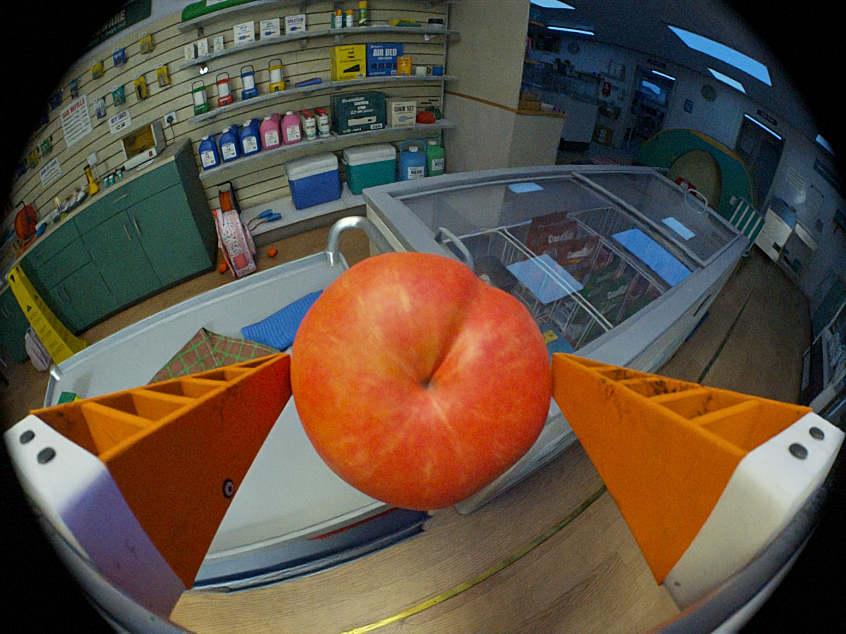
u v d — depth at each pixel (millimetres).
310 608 717
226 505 50
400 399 71
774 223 2413
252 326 447
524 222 1015
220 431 54
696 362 1492
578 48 4537
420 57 1953
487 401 71
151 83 1081
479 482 76
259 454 329
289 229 2119
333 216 2233
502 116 1867
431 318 74
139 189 1180
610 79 4391
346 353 73
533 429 78
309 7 1293
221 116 1590
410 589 808
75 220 959
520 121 1818
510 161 2035
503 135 1946
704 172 3022
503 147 2001
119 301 1485
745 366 1460
